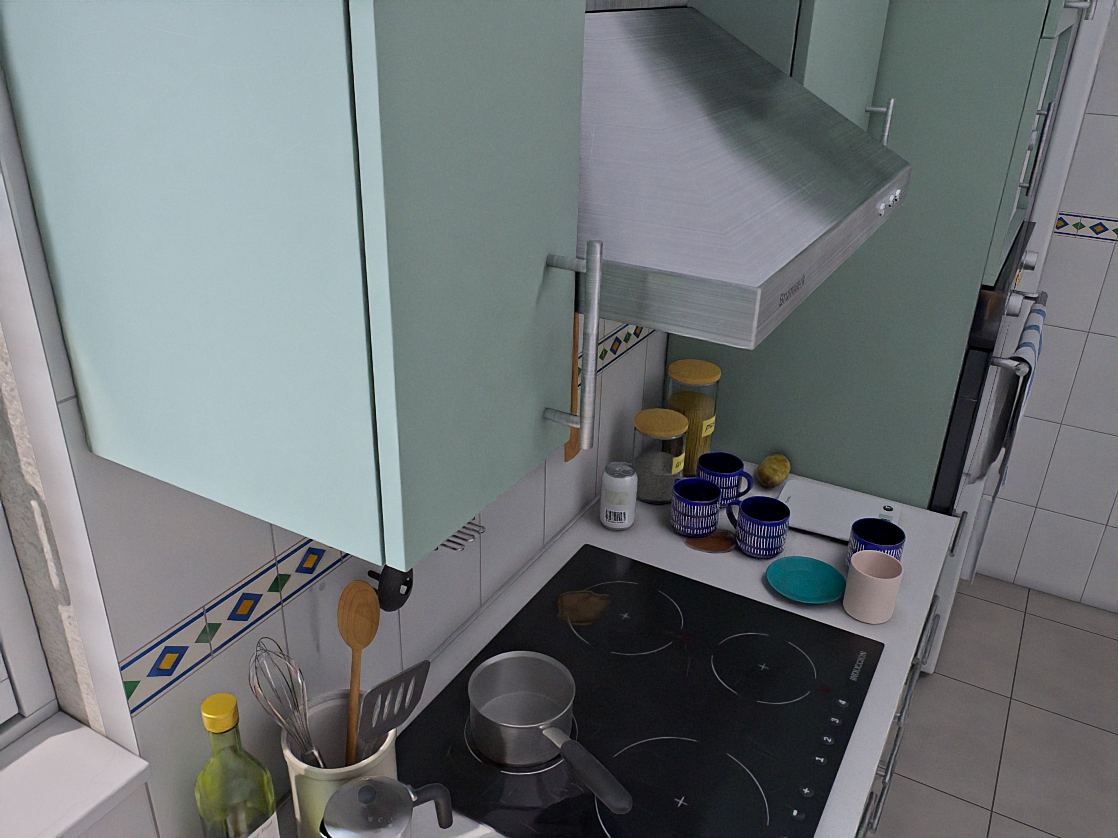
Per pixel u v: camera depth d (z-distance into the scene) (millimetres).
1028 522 2982
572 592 1500
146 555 849
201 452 685
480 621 1438
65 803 846
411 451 592
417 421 590
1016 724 2502
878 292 1663
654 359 1882
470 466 662
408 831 915
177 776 955
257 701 1039
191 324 634
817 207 850
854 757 1206
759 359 1828
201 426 673
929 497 1760
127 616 847
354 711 1058
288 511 659
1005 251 1697
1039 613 2943
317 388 594
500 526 1459
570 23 637
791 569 1570
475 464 668
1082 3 1391
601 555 1597
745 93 943
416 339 567
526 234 653
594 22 827
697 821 1102
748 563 1596
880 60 1519
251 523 961
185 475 707
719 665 1351
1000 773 2346
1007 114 1458
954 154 1517
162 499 850
